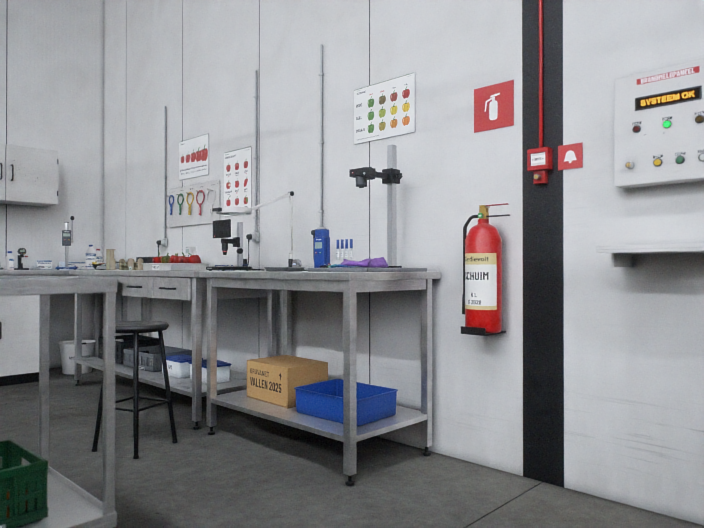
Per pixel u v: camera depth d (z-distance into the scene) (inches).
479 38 103.94
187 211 173.10
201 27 169.06
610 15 87.99
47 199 191.85
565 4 92.90
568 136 92.46
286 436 120.74
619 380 86.83
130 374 148.35
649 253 82.24
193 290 126.37
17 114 195.49
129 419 134.27
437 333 110.05
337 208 129.14
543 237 95.19
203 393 127.09
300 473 99.04
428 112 111.76
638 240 85.05
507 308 99.82
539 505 85.71
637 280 85.12
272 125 145.56
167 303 182.28
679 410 81.17
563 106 93.05
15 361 172.86
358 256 124.57
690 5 80.45
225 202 159.54
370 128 121.96
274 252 144.77
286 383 112.61
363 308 123.48
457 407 106.84
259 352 148.89
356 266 98.23
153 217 188.97
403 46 116.16
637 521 80.31
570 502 86.81
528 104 97.15
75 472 99.53
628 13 86.17
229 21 159.04
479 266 96.41
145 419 134.26
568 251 92.37
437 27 110.37
